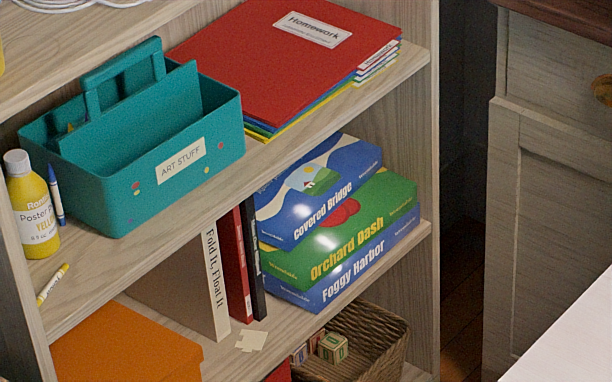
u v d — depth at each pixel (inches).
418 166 88.99
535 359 65.15
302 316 84.68
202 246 77.83
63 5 62.13
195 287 80.70
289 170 86.03
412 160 88.99
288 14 82.89
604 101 79.83
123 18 61.72
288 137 76.00
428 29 81.70
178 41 81.30
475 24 107.22
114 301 78.60
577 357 65.30
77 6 62.06
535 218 89.52
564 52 80.83
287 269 82.86
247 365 81.60
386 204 86.57
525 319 95.73
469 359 106.92
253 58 79.49
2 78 58.19
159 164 69.37
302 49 80.28
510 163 87.53
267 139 75.69
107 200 67.78
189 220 70.77
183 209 71.39
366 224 85.45
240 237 79.69
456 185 116.01
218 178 73.28
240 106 72.56
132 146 71.85
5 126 72.94
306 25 82.09
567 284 91.33
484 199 116.87
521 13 79.13
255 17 82.57
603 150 82.51
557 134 83.88
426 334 98.56
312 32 81.57
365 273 87.61
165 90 72.06
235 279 81.92
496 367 100.05
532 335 96.27
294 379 95.16
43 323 65.16
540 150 85.43
